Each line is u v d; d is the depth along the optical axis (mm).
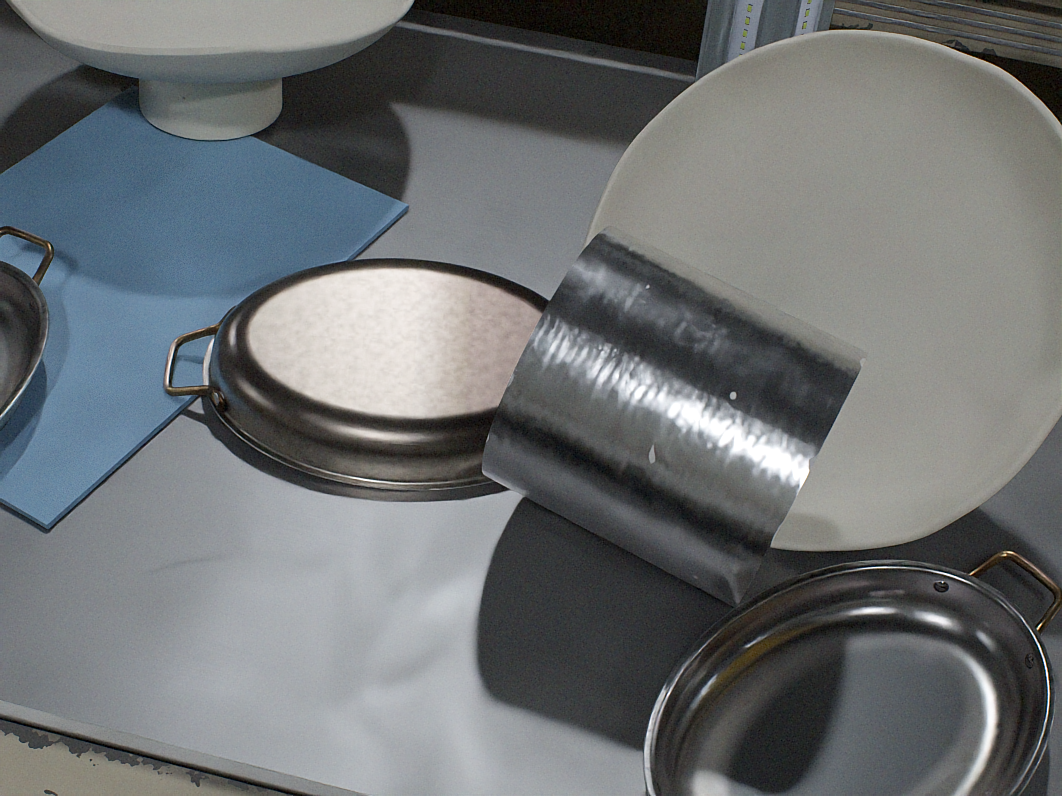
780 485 745
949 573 841
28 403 922
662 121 911
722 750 789
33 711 602
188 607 831
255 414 899
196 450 911
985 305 879
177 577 845
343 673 808
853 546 863
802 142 918
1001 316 875
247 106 1107
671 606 854
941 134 889
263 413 896
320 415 889
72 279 1003
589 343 763
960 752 798
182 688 795
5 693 785
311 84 1185
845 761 789
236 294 1003
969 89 866
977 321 880
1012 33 1188
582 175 1126
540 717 797
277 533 871
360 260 962
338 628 828
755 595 821
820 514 891
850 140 909
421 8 1500
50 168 1083
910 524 864
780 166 923
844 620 849
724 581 779
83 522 867
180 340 954
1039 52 1194
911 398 891
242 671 805
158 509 878
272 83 1118
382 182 1104
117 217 1050
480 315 939
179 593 837
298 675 805
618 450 763
